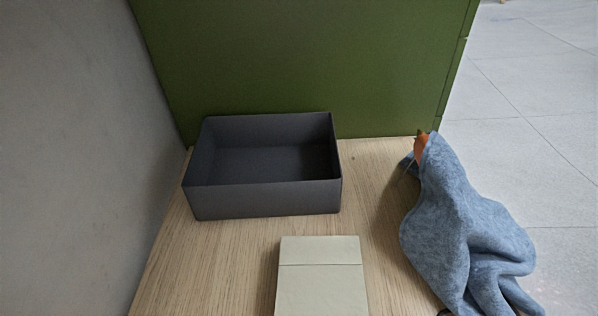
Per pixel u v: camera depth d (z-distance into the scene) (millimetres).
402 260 506
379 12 550
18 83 338
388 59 608
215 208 545
